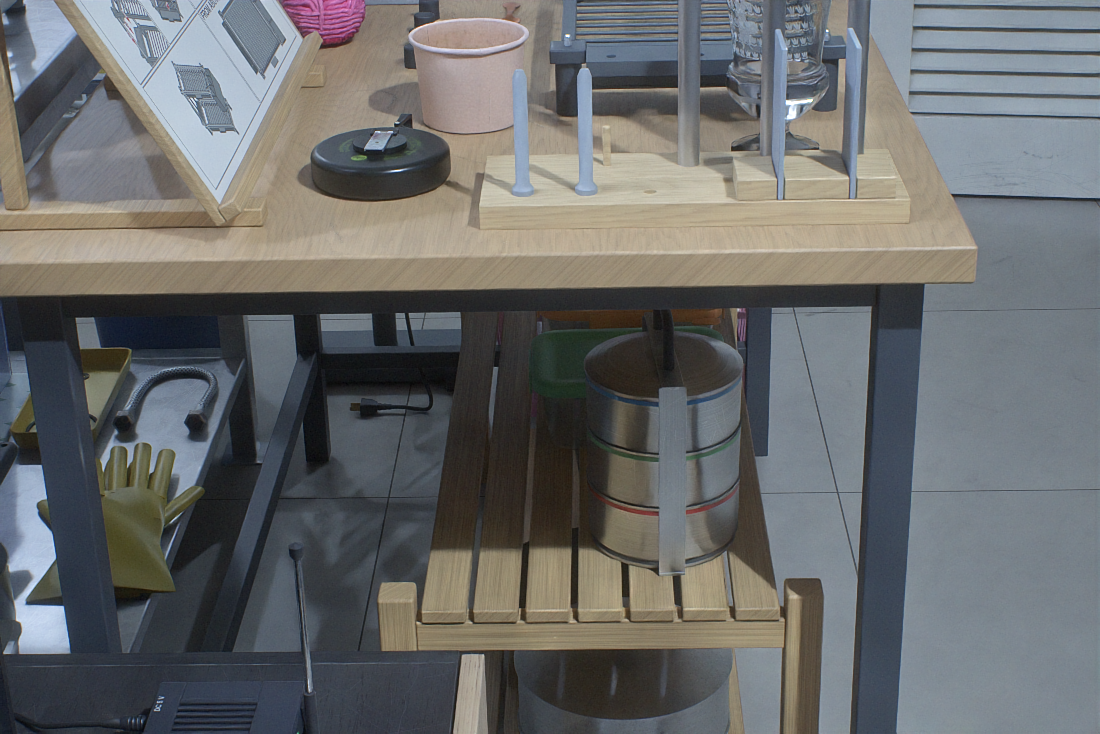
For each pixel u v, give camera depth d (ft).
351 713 4.162
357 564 7.921
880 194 4.360
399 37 5.951
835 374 9.456
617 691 5.597
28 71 5.237
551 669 5.714
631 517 5.185
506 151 4.925
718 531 5.242
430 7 6.101
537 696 5.630
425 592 5.164
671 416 5.003
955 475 8.484
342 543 8.080
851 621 7.436
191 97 4.523
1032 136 11.394
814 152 4.674
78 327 10.223
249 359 8.622
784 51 4.223
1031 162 11.461
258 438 8.820
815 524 8.123
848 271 4.279
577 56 5.095
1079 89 11.249
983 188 11.577
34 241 4.425
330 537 8.128
